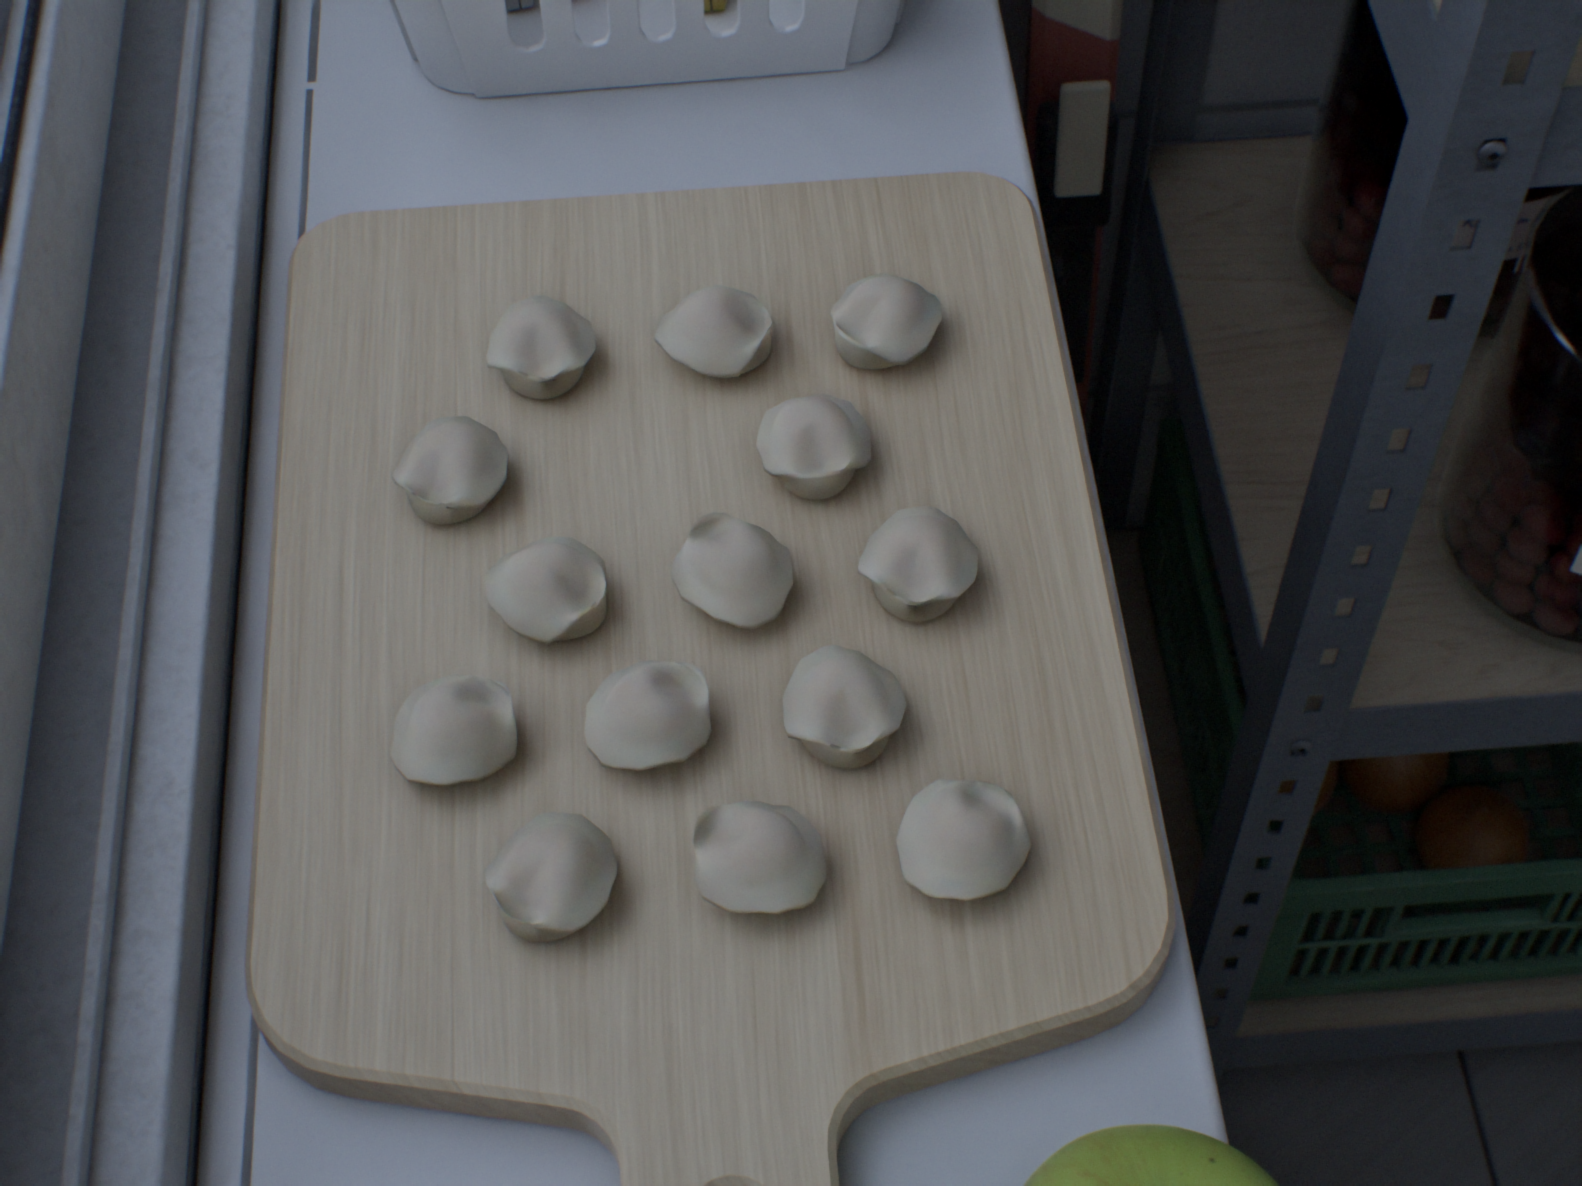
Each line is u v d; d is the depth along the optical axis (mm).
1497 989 1449
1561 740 1160
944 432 626
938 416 629
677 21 706
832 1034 524
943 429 627
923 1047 521
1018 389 635
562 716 574
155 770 559
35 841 548
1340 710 1113
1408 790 1474
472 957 536
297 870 550
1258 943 1315
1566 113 804
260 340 671
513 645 587
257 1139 527
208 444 619
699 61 722
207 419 624
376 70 736
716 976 532
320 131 720
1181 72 1311
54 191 608
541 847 531
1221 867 1257
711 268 663
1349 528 990
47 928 535
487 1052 522
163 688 573
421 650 586
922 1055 520
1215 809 1477
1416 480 966
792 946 537
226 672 604
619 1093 516
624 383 638
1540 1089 1538
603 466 621
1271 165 1342
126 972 528
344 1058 522
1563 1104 1531
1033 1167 521
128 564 586
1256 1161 1511
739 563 578
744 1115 513
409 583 599
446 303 656
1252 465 1212
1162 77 1313
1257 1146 1517
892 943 537
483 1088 518
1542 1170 1505
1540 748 1541
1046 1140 525
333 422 631
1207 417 1229
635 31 708
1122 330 1437
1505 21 763
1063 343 666
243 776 584
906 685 578
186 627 584
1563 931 1462
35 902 539
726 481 617
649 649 586
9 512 547
